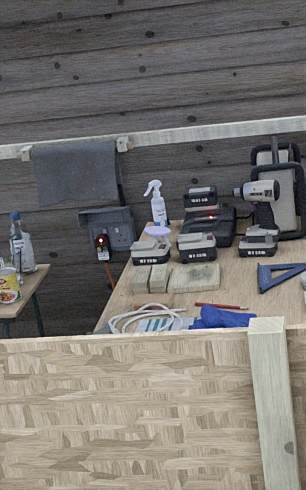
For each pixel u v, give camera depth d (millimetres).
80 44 3264
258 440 1240
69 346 1234
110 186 3115
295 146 2980
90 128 3378
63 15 3234
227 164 3348
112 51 3258
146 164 3395
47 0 3223
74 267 3615
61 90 3345
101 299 3645
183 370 1218
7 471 1333
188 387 1227
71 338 1233
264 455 1194
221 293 2552
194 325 2367
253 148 3002
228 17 3141
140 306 2506
